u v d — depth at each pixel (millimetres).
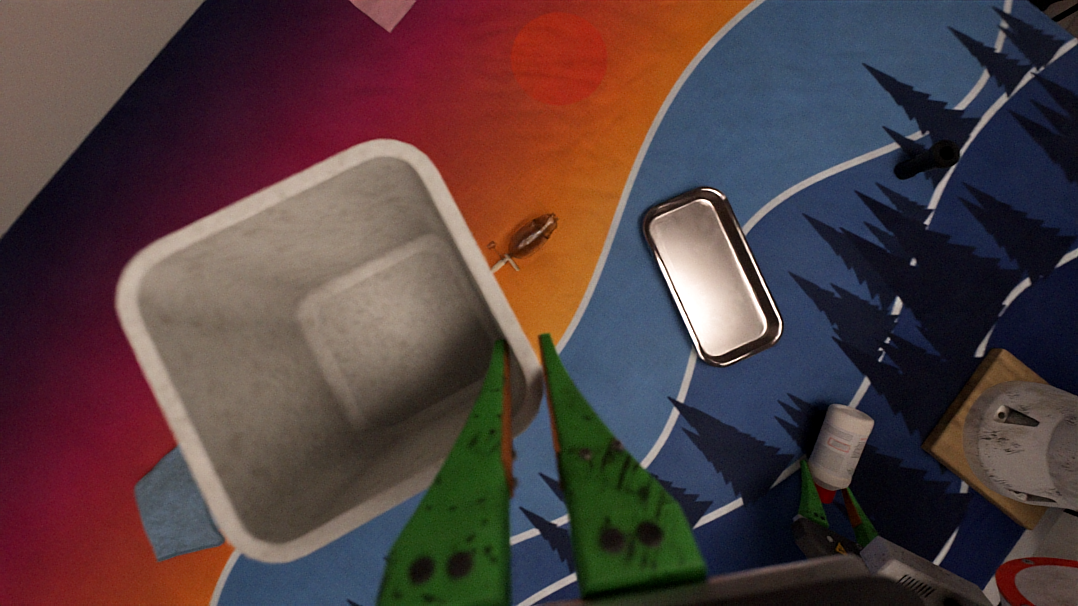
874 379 509
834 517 501
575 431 99
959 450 489
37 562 494
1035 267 516
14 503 497
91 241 513
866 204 519
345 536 497
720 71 527
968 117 525
